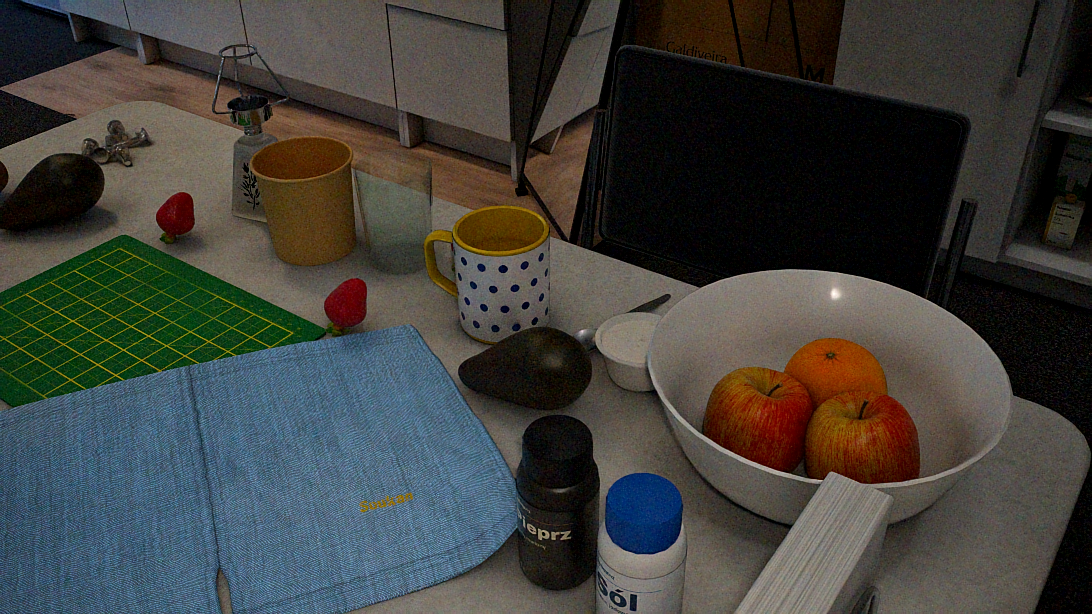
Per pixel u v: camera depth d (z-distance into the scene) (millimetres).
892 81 2160
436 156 2883
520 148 2697
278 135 3015
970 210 1127
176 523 711
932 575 667
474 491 729
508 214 895
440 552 686
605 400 821
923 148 1119
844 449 653
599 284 963
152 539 698
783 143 1202
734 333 791
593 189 1388
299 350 873
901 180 1142
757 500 644
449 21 2581
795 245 1237
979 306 2225
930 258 1162
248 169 1048
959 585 660
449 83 2683
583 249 1016
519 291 852
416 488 737
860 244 1191
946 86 2099
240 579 669
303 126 3066
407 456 765
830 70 2661
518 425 797
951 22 2034
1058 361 2059
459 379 846
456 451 768
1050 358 2068
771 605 491
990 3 1975
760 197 1242
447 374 847
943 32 2052
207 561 681
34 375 854
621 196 1352
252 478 747
